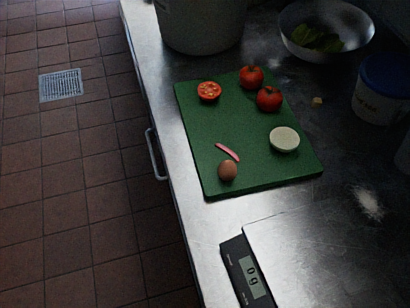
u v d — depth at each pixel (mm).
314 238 707
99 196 1841
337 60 1003
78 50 2535
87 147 2031
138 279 1591
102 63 2453
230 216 788
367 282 657
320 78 1038
